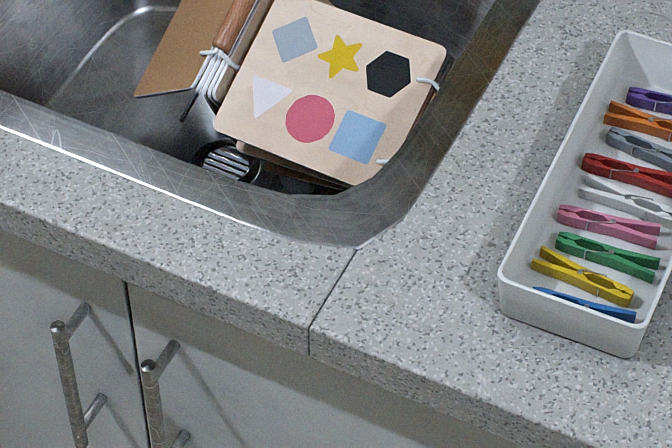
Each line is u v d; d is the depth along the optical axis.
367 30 1.445
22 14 1.591
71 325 1.366
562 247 1.234
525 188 1.281
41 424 1.579
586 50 1.369
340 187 1.445
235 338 1.313
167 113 1.651
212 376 1.370
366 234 1.252
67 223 1.261
